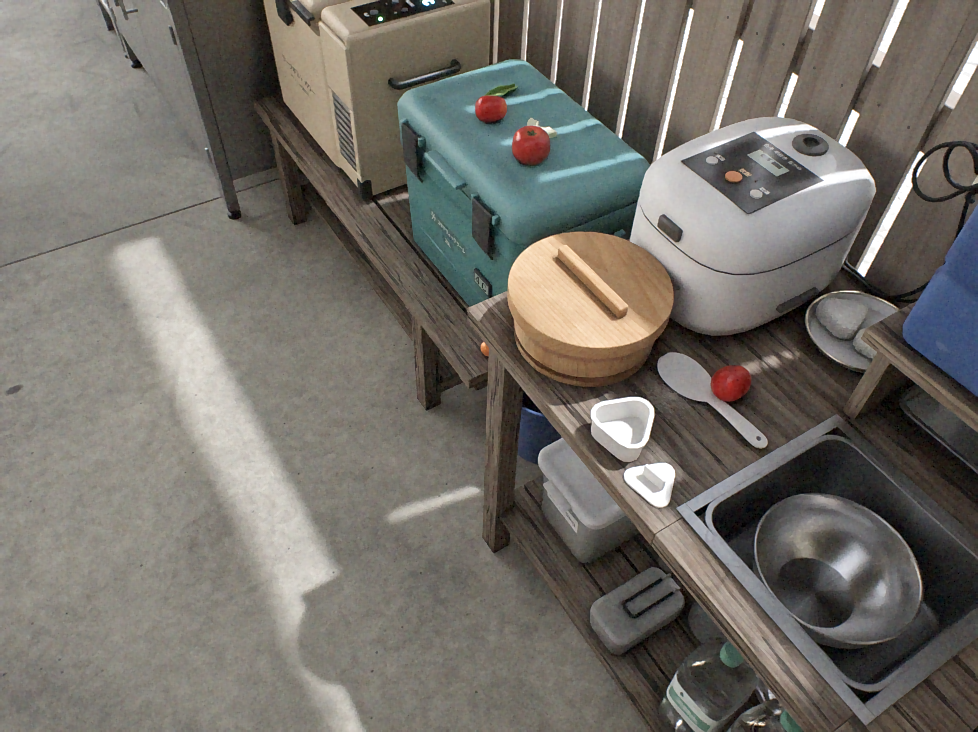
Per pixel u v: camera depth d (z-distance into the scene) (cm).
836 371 120.4
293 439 200.5
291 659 165.4
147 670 163.5
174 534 183.0
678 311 121.4
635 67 164.9
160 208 256.5
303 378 213.2
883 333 98.1
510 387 136.9
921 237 124.1
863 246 133.8
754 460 109.7
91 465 194.3
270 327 224.7
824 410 115.5
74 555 179.2
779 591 111.0
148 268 238.7
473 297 170.4
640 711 145.0
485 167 146.4
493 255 152.1
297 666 164.5
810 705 89.0
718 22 141.6
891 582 108.5
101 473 192.9
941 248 122.0
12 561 178.1
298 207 249.0
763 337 124.5
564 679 164.1
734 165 116.5
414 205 178.3
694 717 131.9
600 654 151.4
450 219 163.3
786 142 120.6
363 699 160.6
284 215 256.0
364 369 215.7
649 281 116.9
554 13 181.3
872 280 135.0
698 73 150.4
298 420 204.3
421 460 197.3
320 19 177.7
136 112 290.3
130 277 236.1
